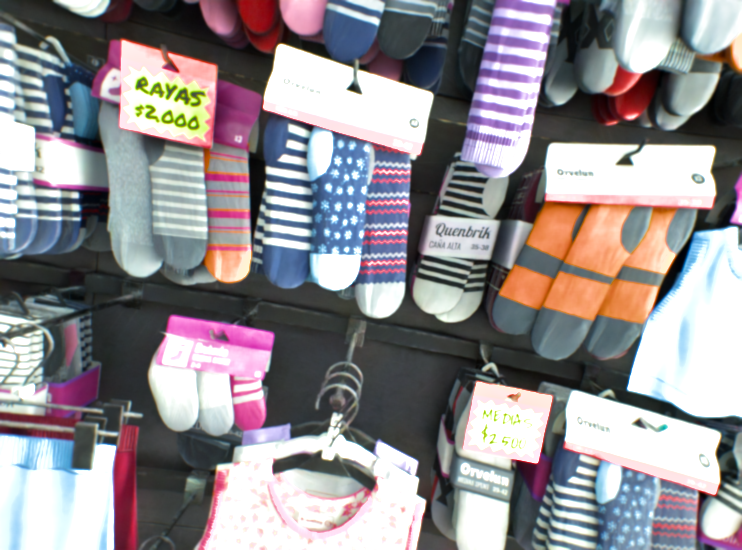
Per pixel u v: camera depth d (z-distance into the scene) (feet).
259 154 2.240
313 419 2.534
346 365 1.828
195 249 1.896
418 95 1.629
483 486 2.029
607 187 1.747
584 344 1.885
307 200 1.645
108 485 1.680
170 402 1.947
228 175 1.874
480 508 2.061
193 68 1.707
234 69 2.225
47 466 1.658
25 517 1.674
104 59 2.183
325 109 1.561
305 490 1.805
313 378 2.493
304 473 1.803
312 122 1.560
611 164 1.786
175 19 2.074
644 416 1.915
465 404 2.095
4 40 1.639
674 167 1.773
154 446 2.567
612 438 1.891
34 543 1.693
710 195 1.723
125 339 2.465
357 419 2.531
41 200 1.826
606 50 1.823
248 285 2.407
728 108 1.962
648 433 1.925
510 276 1.858
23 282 2.418
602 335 1.864
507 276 1.884
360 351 2.463
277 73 1.580
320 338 2.453
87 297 2.428
